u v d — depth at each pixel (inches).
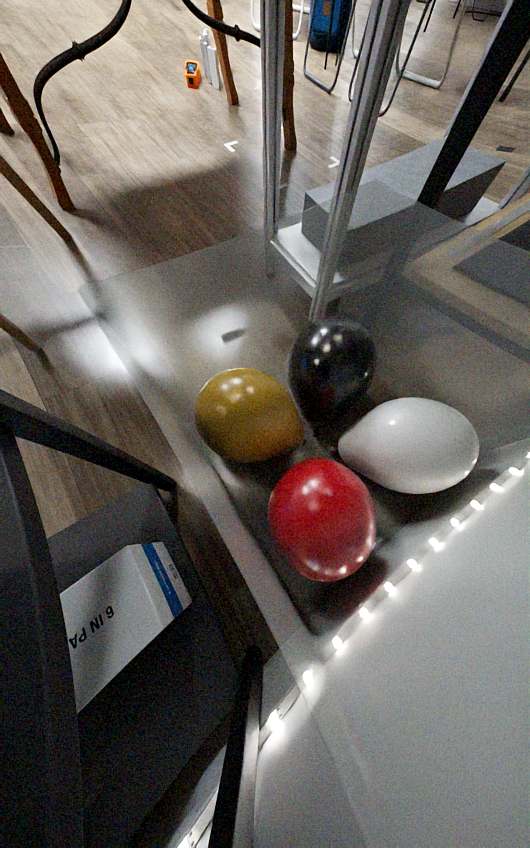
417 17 87.48
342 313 36.46
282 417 18.87
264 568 21.33
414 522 22.30
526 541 12.92
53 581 7.55
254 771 10.99
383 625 13.98
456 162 17.82
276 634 19.47
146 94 65.83
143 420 27.63
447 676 9.68
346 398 21.89
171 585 15.49
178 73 71.57
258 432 18.07
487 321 19.44
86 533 18.59
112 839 13.55
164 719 14.73
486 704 8.43
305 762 11.06
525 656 8.82
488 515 16.92
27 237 41.28
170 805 14.94
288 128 55.98
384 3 16.28
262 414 17.82
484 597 11.43
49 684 6.33
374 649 12.97
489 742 7.82
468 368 31.99
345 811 8.95
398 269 22.97
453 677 9.53
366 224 28.48
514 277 20.51
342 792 9.34
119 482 24.45
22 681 6.33
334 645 14.96
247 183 52.64
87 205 46.27
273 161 28.92
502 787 7.18
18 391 28.93
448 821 7.36
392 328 35.18
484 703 8.48
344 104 68.00
